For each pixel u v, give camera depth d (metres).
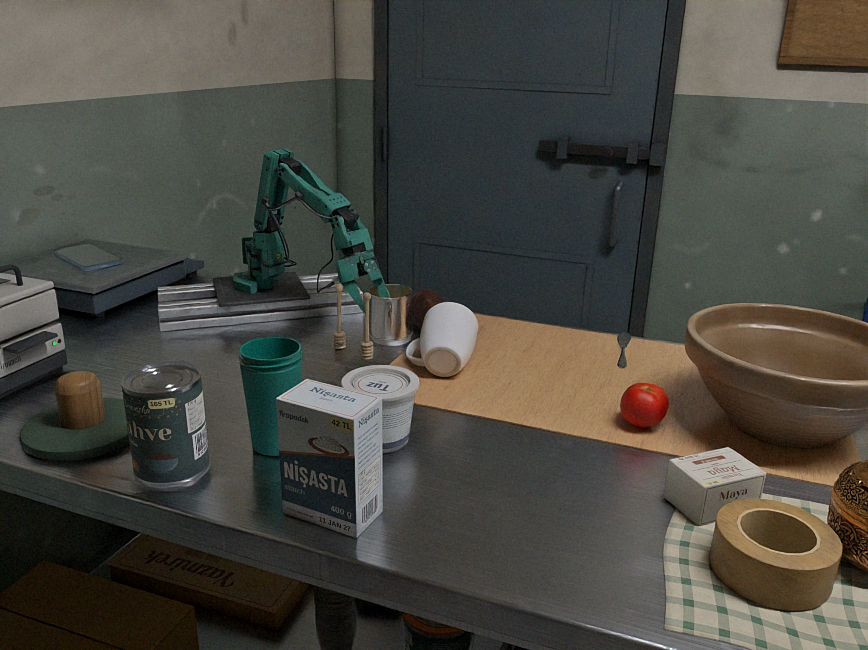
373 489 0.801
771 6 2.020
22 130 1.459
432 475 0.904
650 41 2.148
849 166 2.076
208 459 0.908
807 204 2.146
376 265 1.256
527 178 2.409
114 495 0.856
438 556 0.763
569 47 2.233
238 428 1.000
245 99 2.104
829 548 0.708
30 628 1.338
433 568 0.746
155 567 1.658
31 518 1.623
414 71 2.429
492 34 2.302
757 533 0.775
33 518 1.628
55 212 1.562
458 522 0.817
